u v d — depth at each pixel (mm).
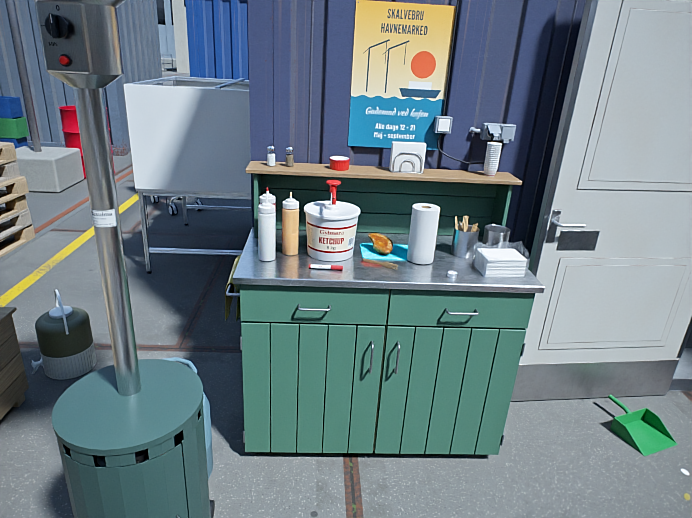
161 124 3501
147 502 1310
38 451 2199
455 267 2036
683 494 2171
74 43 960
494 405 2145
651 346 2662
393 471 2203
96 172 1111
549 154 2330
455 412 2151
